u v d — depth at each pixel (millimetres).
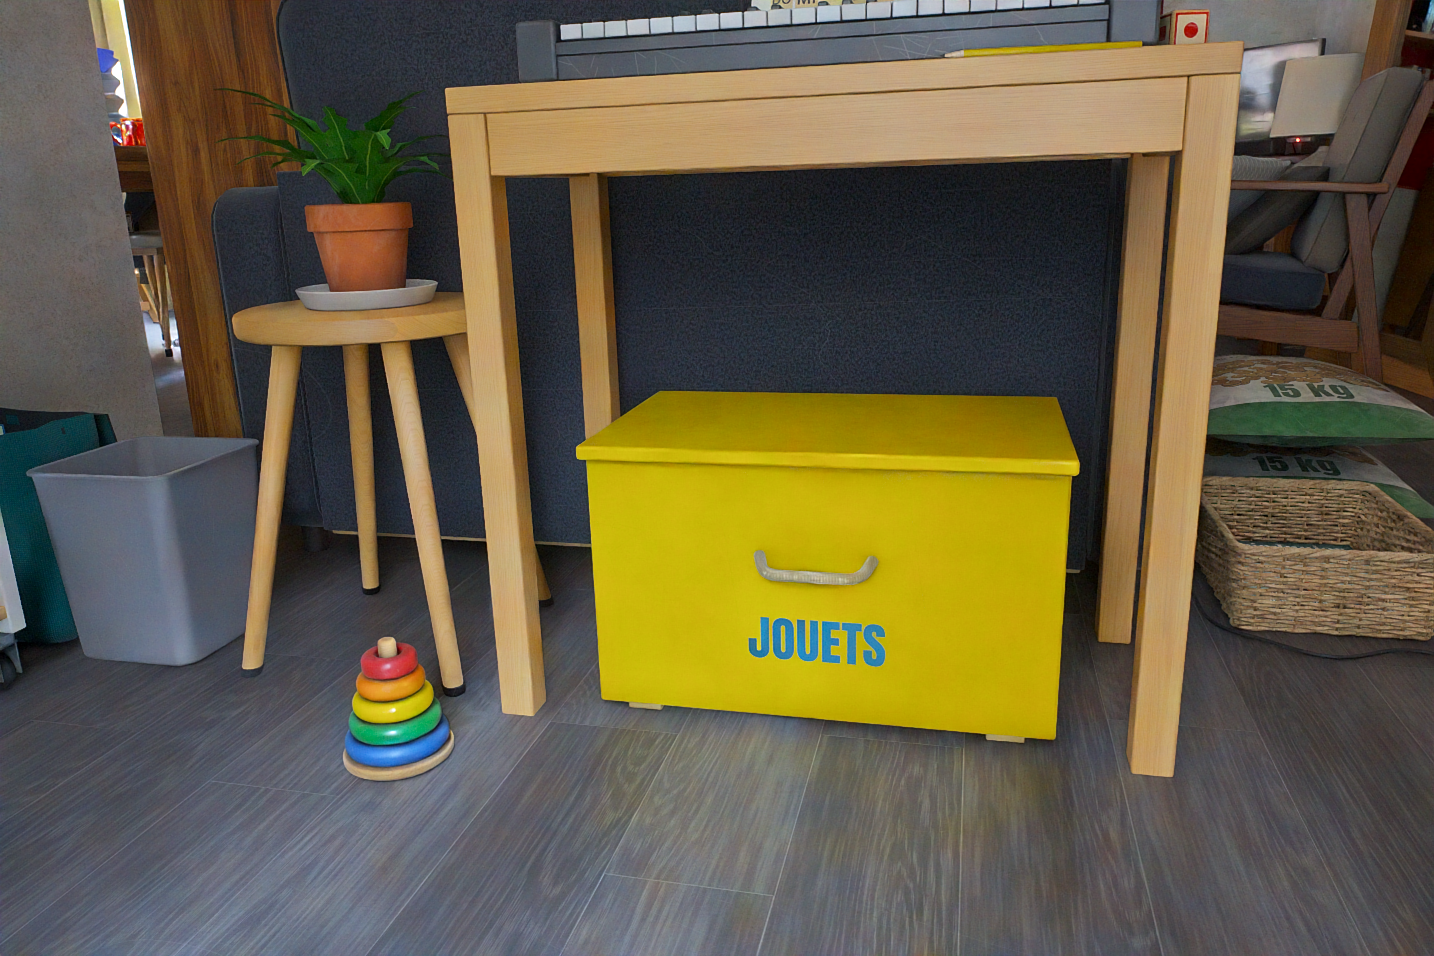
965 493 1050
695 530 1131
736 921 861
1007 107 922
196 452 1490
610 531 1156
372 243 1252
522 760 1115
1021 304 1358
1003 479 1037
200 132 2013
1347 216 2376
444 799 1048
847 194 1374
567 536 1607
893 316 1402
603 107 1007
